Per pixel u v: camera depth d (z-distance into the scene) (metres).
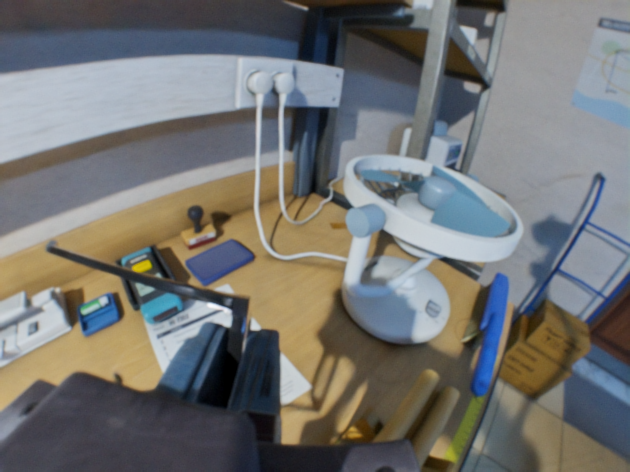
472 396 0.258
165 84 0.269
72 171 0.294
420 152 0.490
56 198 0.288
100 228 0.347
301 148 0.612
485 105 0.883
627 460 0.556
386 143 1.009
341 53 0.533
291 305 0.379
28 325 0.216
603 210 0.796
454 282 0.455
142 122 0.272
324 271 0.450
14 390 0.163
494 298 0.335
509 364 1.013
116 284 0.350
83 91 0.195
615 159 0.691
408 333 0.326
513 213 0.270
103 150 0.323
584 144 0.782
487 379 0.209
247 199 0.585
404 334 0.325
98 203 0.354
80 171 0.306
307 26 0.455
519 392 0.985
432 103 0.430
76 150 0.286
